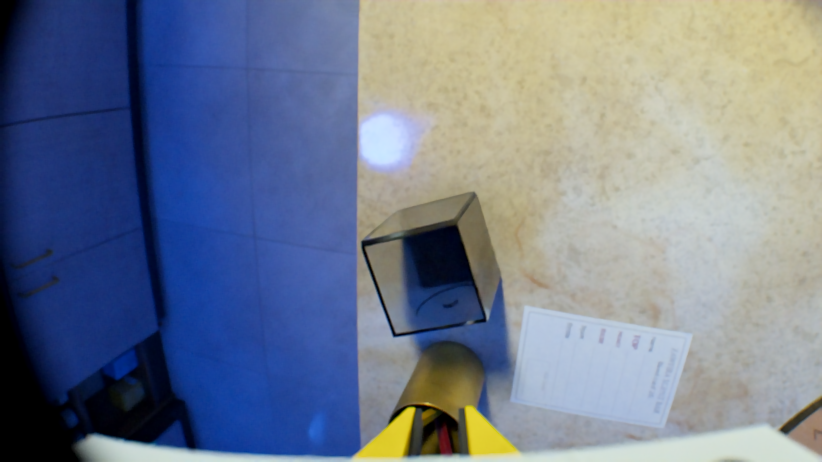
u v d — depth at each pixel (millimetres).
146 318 1542
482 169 362
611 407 387
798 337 343
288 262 1518
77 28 1166
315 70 1350
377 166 379
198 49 1412
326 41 1324
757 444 50
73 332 1224
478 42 342
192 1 1380
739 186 328
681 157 332
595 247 359
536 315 380
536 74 339
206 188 1521
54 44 1096
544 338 384
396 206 384
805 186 318
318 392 1623
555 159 350
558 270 369
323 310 1533
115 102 1346
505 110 349
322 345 1568
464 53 345
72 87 1181
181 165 1523
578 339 378
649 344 367
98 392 1691
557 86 338
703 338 358
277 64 1369
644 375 374
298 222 1476
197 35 1402
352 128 1367
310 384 1622
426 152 368
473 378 370
